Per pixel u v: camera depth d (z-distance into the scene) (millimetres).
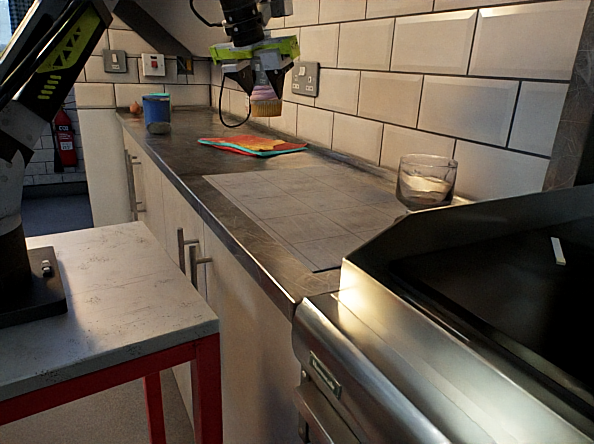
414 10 794
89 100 1741
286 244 556
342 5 986
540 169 617
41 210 3191
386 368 321
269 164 990
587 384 281
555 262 459
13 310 381
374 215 678
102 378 362
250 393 668
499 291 393
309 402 395
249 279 600
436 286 397
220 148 1132
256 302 586
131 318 402
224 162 990
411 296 411
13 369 332
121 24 1706
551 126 595
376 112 927
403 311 346
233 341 716
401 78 846
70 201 3409
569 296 390
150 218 1418
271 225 618
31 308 387
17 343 361
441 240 476
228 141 1136
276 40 689
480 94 689
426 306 395
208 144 1166
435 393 299
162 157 1012
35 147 3338
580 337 330
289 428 538
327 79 1083
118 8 1677
